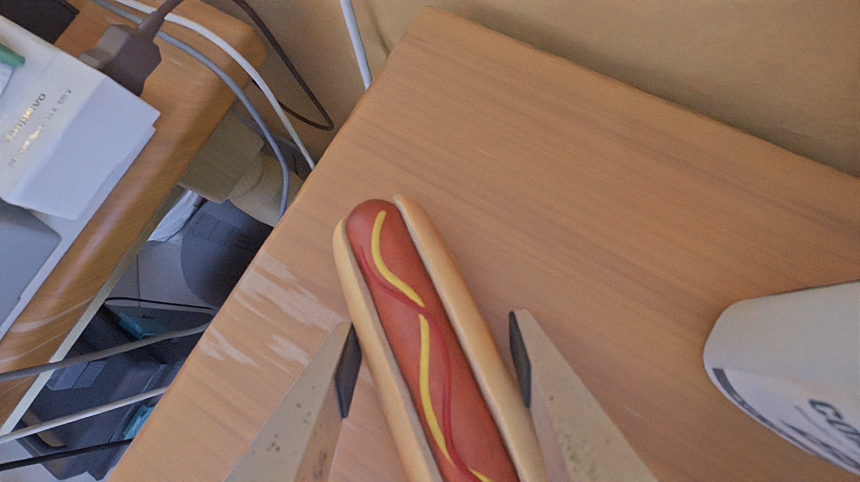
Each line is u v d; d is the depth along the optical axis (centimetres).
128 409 67.1
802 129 19.9
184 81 28.5
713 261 17.5
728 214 17.9
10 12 28.0
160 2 30.5
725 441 15.9
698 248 17.7
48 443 63.2
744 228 17.7
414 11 28.1
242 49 29.3
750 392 13.4
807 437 12.7
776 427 14.1
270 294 19.7
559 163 19.4
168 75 28.8
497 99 20.6
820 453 13.5
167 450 18.5
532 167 19.6
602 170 19.1
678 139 19.0
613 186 18.8
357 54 31.5
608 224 18.5
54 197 21.0
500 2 23.1
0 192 19.5
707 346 15.9
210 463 18.2
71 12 30.8
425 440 14.9
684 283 17.5
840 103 17.7
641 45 20.6
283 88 63.5
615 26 20.4
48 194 20.7
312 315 19.2
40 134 20.0
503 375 15.0
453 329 16.3
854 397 9.3
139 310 82.3
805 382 10.7
